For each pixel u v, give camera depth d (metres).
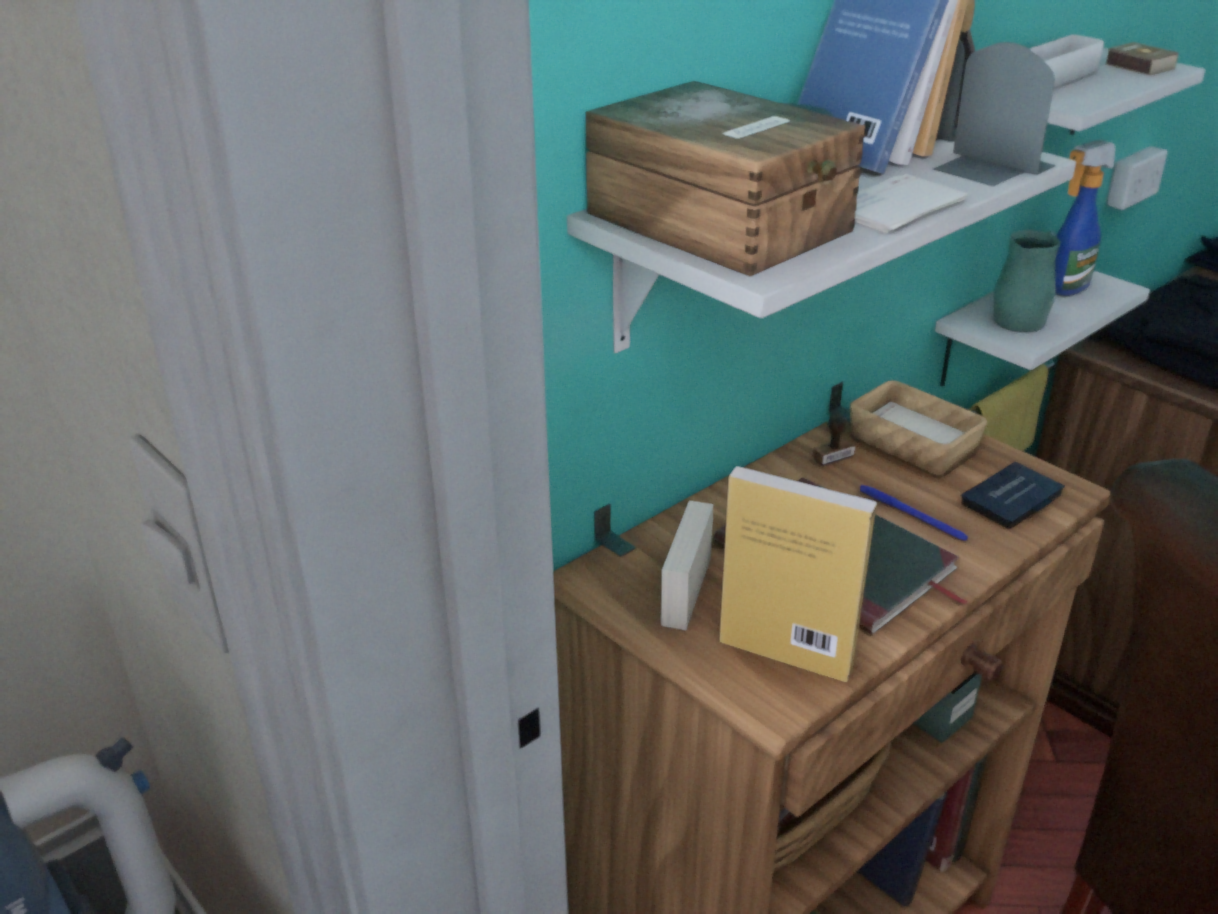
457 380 0.567
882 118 1.200
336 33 0.465
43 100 0.599
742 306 0.997
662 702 1.236
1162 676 1.223
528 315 0.598
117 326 0.646
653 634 1.228
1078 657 2.191
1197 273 2.212
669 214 1.051
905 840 1.732
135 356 0.641
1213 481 1.063
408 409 0.569
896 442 1.485
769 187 0.977
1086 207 1.702
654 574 1.311
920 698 1.257
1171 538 1.033
